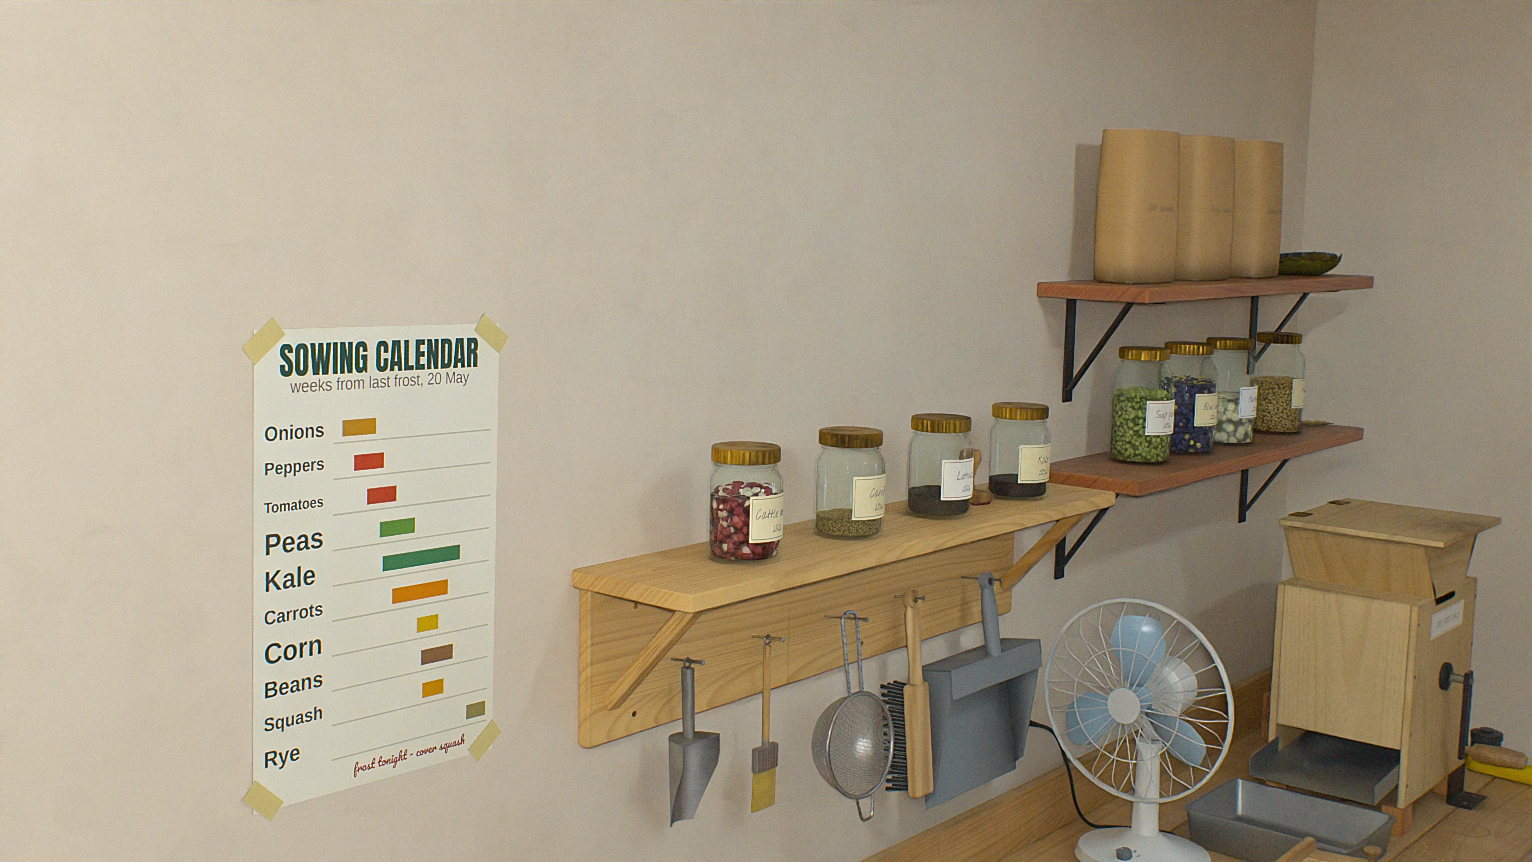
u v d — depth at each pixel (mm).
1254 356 3094
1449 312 3065
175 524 1440
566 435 1783
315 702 1568
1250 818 2673
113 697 1411
